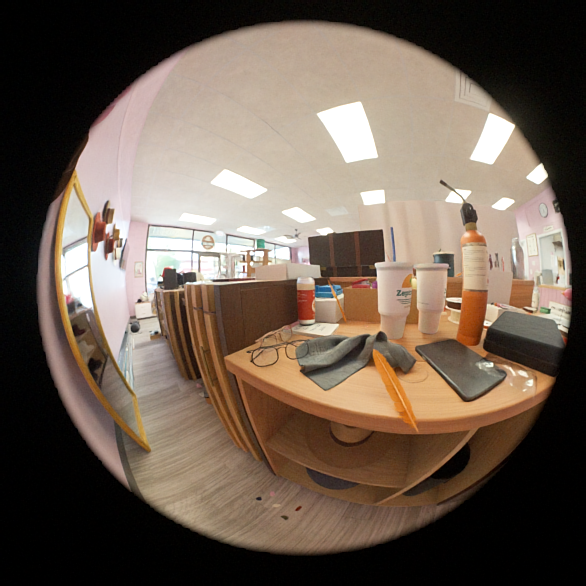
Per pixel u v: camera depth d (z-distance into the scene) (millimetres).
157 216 2811
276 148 1706
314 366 238
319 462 252
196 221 4020
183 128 774
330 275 886
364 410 142
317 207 4119
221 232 5451
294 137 1491
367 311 516
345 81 488
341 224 5637
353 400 164
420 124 782
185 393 877
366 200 3489
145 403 538
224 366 362
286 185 2883
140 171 1031
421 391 145
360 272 800
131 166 749
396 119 873
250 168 2134
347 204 3846
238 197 3147
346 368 246
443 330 328
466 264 222
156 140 691
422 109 521
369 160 1907
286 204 3858
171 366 1210
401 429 109
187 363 1084
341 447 301
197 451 383
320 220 5233
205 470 272
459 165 1130
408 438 262
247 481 287
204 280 1822
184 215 3361
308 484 276
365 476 171
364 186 2816
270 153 1810
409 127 923
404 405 122
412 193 2682
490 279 296
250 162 1964
